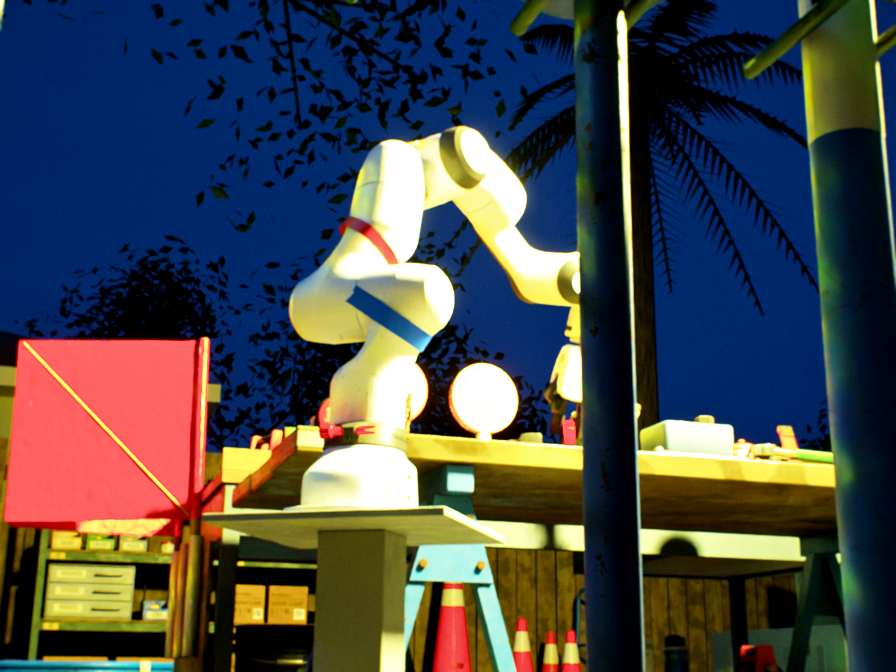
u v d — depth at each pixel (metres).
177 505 2.894
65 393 2.944
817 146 0.793
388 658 1.636
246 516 1.585
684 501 2.510
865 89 0.788
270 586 7.023
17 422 2.917
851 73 0.790
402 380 1.752
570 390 2.283
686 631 8.518
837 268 0.762
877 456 0.723
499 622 2.088
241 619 6.933
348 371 1.730
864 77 0.790
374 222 1.823
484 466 2.115
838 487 0.738
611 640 0.643
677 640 3.211
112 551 6.748
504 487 2.345
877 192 0.770
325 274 1.795
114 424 2.933
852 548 0.719
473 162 1.947
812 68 0.807
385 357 1.731
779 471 2.289
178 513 2.889
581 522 2.856
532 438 2.254
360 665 1.615
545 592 8.239
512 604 8.138
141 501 2.889
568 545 3.039
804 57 0.819
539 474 2.193
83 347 2.979
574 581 8.331
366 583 1.643
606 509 0.662
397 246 1.844
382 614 1.626
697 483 2.280
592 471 0.672
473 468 2.136
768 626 8.746
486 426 3.173
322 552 1.671
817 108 0.797
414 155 1.922
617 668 0.639
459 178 1.950
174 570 3.206
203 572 2.835
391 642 1.652
